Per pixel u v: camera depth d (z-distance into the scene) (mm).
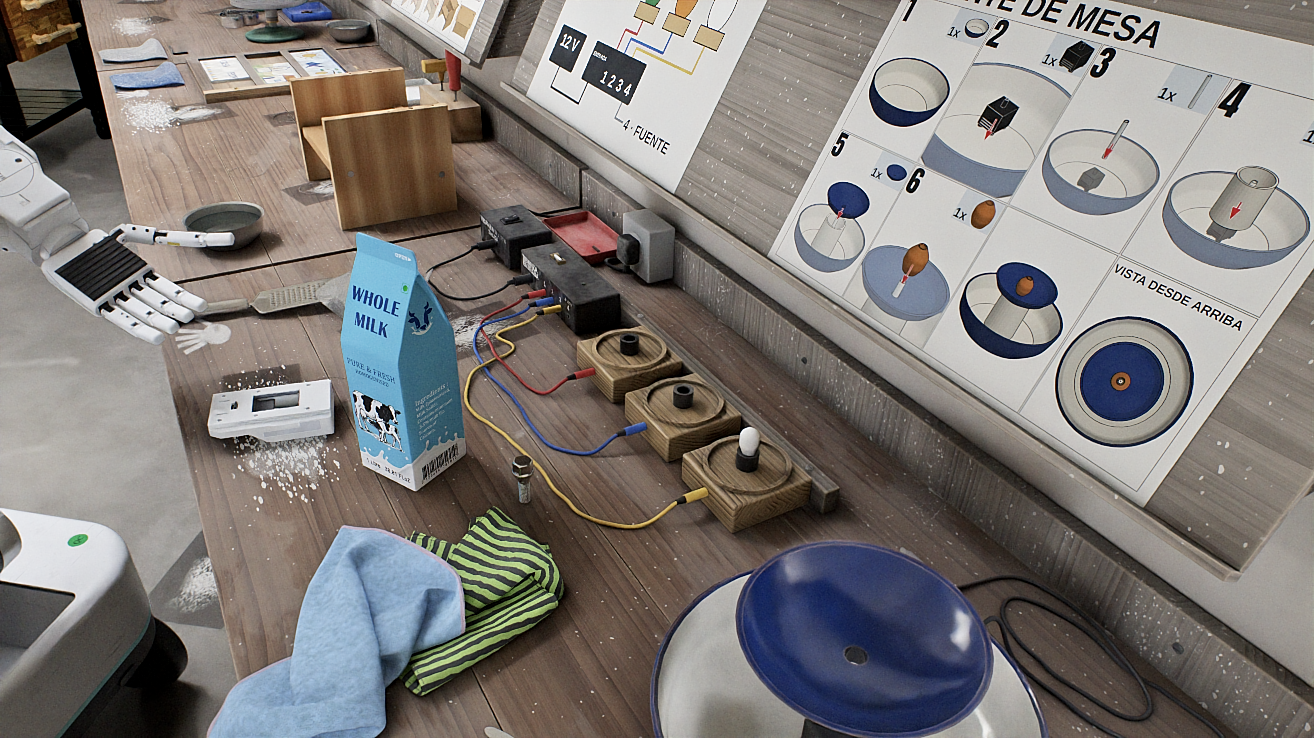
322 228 1512
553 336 1242
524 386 1137
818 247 849
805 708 577
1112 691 776
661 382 1081
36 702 1282
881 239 795
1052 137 691
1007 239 704
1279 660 720
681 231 1377
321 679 726
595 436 1055
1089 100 673
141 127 1905
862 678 627
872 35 846
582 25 1243
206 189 1636
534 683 764
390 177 1507
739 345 1238
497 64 1863
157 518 2064
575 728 729
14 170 1008
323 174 1692
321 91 1619
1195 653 760
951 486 967
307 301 1269
